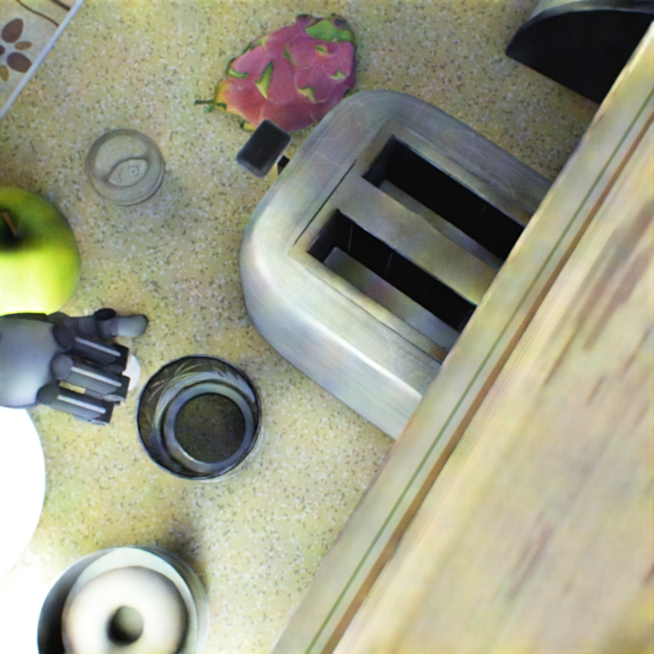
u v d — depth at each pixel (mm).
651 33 397
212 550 847
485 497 93
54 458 857
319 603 362
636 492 93
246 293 771
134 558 840
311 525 851
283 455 859
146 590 787
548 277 381
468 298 687
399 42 918
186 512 851
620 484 93
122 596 787
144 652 780
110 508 851
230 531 849
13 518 835
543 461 93
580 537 92
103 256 884
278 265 690
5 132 900
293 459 859
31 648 833
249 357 872
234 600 841
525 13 923
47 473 855
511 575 92
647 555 92
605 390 94
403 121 707
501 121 907
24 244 790
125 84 908
